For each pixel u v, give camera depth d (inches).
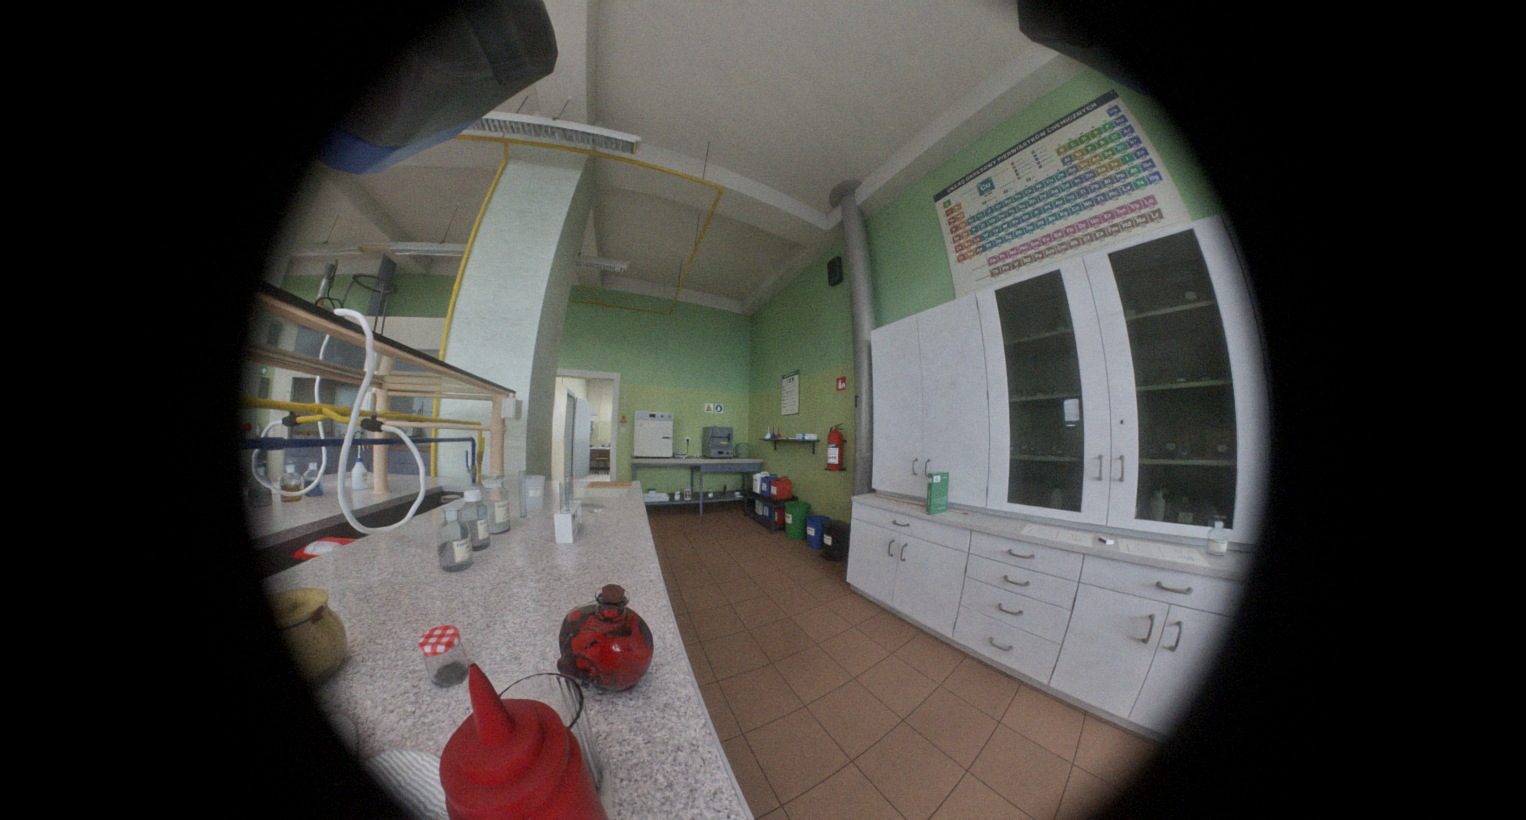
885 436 73.79
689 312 177.52
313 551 9.45
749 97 54.70
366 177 38.59
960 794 15.21
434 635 6.23
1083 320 30.14
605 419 313.65
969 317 50.97
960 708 27.79
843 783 20.16
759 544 110.21
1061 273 32.37
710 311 184.59
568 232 61.23
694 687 9.26
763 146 72.73
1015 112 36.94
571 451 227.59
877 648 46.36
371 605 7.18
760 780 21.32
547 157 51.19
